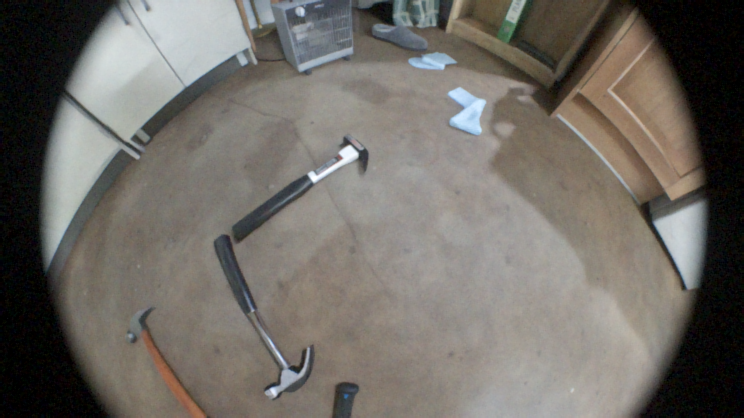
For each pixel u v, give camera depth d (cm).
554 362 26.2
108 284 27.6
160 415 17.9
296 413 23.8
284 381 24.1
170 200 38.3
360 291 32.8
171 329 26.9
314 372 27.1
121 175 41.8
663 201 31.4
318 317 30.8
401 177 41.3
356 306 31.8
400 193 39.9
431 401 25.3
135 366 21.3
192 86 50.3
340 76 55.6
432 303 32.1
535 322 30.0
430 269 34.4
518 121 51.1
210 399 22.5
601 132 44.1
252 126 47.1
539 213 39.1
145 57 27.3
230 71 58.9
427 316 31.3
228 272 30.4
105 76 19.9
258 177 40.8
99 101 21.9
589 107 42.9
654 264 32.7
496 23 70.8
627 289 30.6
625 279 31.8
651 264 32.8
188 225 36.0
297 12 36.2
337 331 30.1
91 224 33.8
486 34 64.7
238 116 49.0
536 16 53.5
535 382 25.1
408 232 36.9
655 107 20.7
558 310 30.5
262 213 35.1
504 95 56.3
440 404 25.0
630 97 26.4
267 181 40.4
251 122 47.7
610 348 25.1
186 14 28.4
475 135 47.1
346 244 35.8
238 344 27.8
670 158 22.6
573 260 34.7
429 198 39.6
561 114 53.8
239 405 23.1
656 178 31.6
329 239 36.0
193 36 35.2
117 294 27.2
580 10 36.0
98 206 36.7
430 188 40.5
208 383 23.9
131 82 28.0
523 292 32.4
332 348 28.9
